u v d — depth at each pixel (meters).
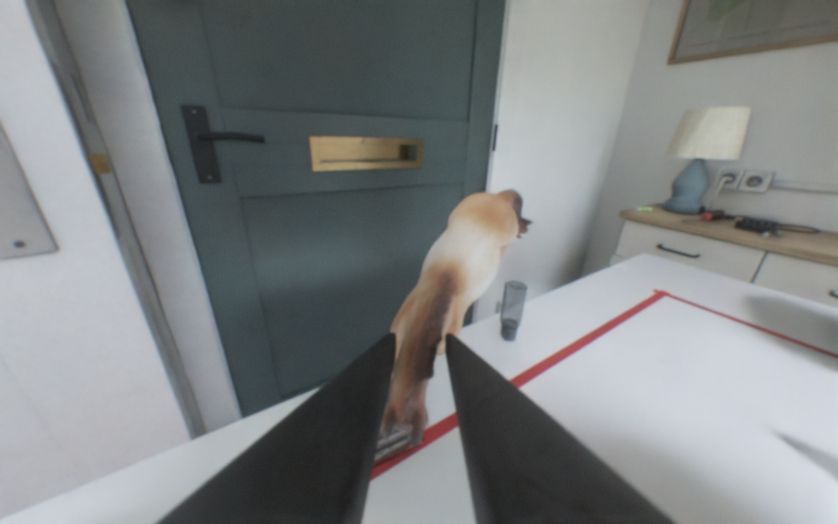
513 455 0.065
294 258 0.859
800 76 0.979
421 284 0.187
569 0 1.053
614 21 1.204
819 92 0.953
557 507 0.051
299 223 0.834
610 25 1.200
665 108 1.291
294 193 0.794
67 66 0.530
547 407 0.379
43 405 0.332
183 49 0.598
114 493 0.277
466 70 0.945
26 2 0.250
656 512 0.051
